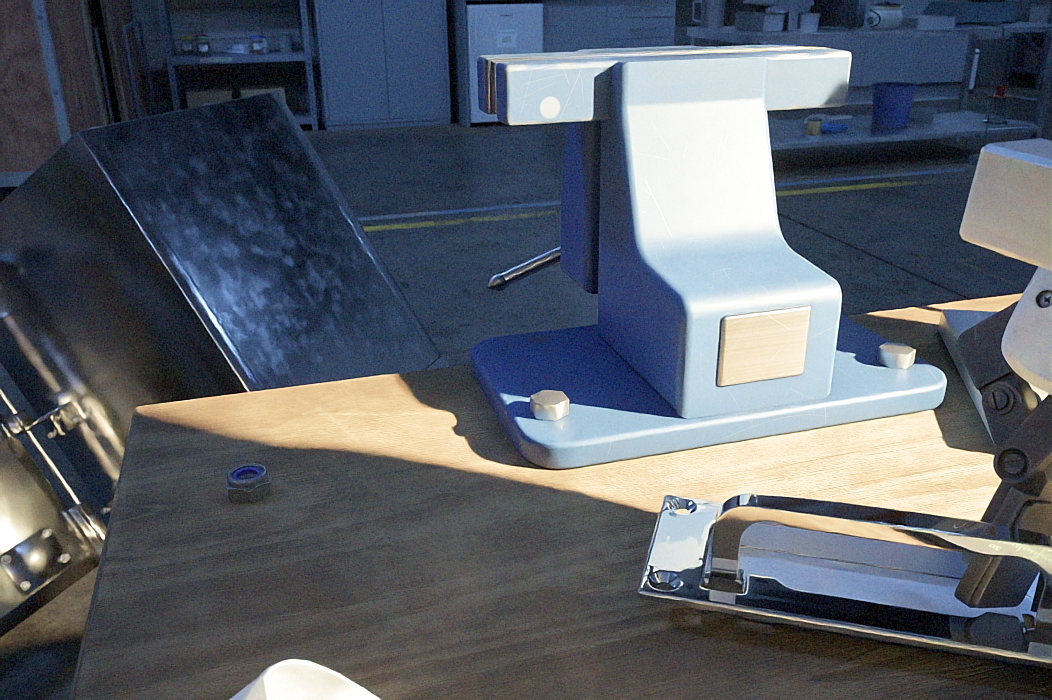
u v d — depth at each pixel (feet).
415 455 1.345
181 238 4.924
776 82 1.511
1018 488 0.915
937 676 0.919
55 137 12.211
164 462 1.333
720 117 1.459
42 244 5.038
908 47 24.785
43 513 5.277
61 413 5.476
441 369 1.631
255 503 1.229
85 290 5.045
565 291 10.983
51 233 4.982
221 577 1.080
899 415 1.448
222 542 1.146
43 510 5.284
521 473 1.294
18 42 11.689
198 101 21.086
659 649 0.959
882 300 10.581
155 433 1.417
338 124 21.885
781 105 1.529
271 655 0.957
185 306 4.816
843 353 1.563
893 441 1.370
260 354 5.047
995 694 0.896
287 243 5.584
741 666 0.935
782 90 1.520
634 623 0.998
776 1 15.885
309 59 21.262
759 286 1.324
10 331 5.398
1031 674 0.920
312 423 1.443
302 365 5.272
